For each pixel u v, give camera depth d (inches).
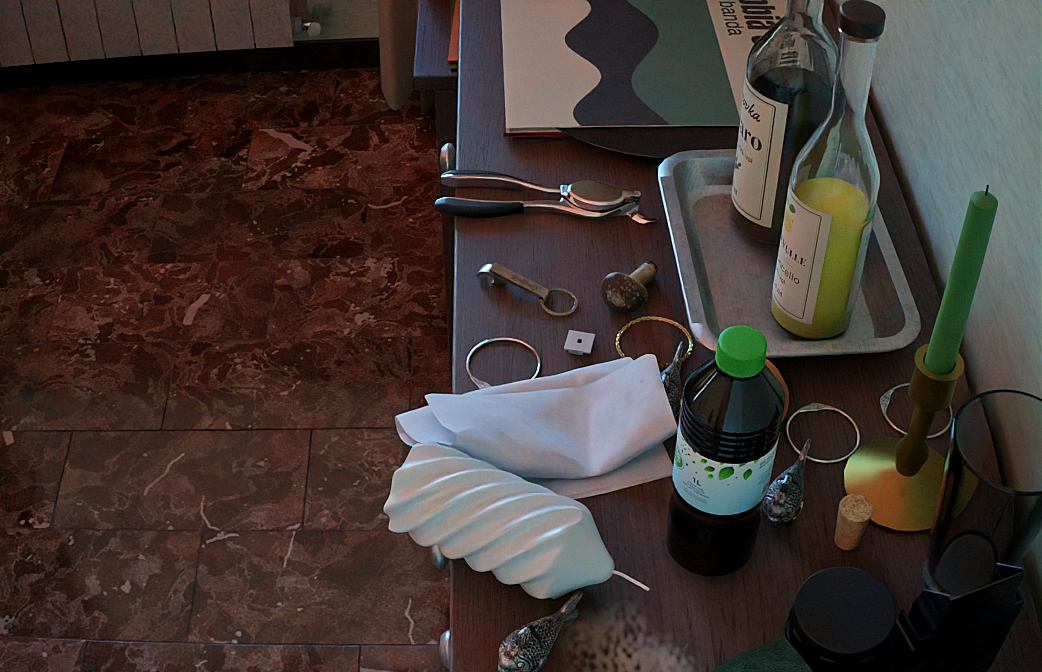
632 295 42.70
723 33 54.09
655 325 43.05
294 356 87.60
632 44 53.41
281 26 102.91
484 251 45.57
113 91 109.83
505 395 40.00
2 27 101.21
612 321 43.18
